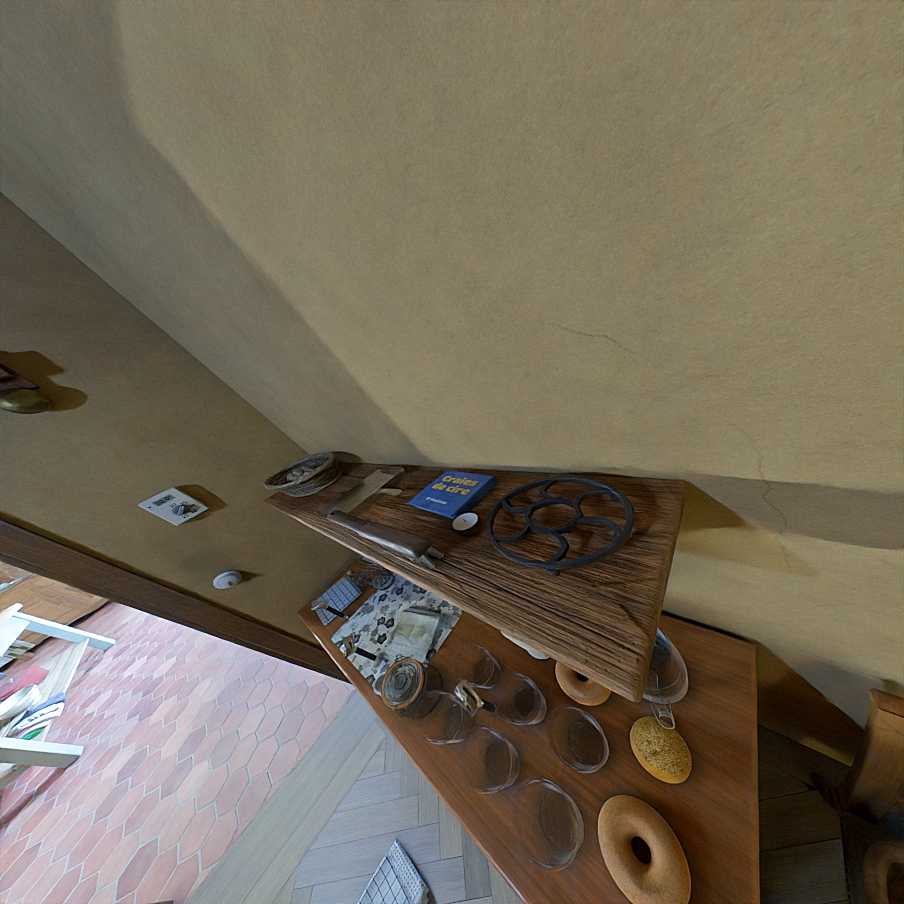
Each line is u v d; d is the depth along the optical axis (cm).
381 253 28.0
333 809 106.5
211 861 106.6
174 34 22.3
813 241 15.0
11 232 63.7
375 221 25.9
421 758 51.3
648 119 14.6
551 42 14.3
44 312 66.8
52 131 38.5
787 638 44.2
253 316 49.7
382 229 26.1
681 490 29.5
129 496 76.3
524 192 19.2
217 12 20.0
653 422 27.5
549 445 37.3
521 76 15.6
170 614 82.0
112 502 74.2
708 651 49.4
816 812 71.3
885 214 13.4
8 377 62.0
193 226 39.1
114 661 246.7
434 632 71.9
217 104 24.8
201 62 22.9
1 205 62.8
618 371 25.4
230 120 25.3
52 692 206.1
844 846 49.6
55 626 249.3
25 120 39.5
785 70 12.0
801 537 29.1
